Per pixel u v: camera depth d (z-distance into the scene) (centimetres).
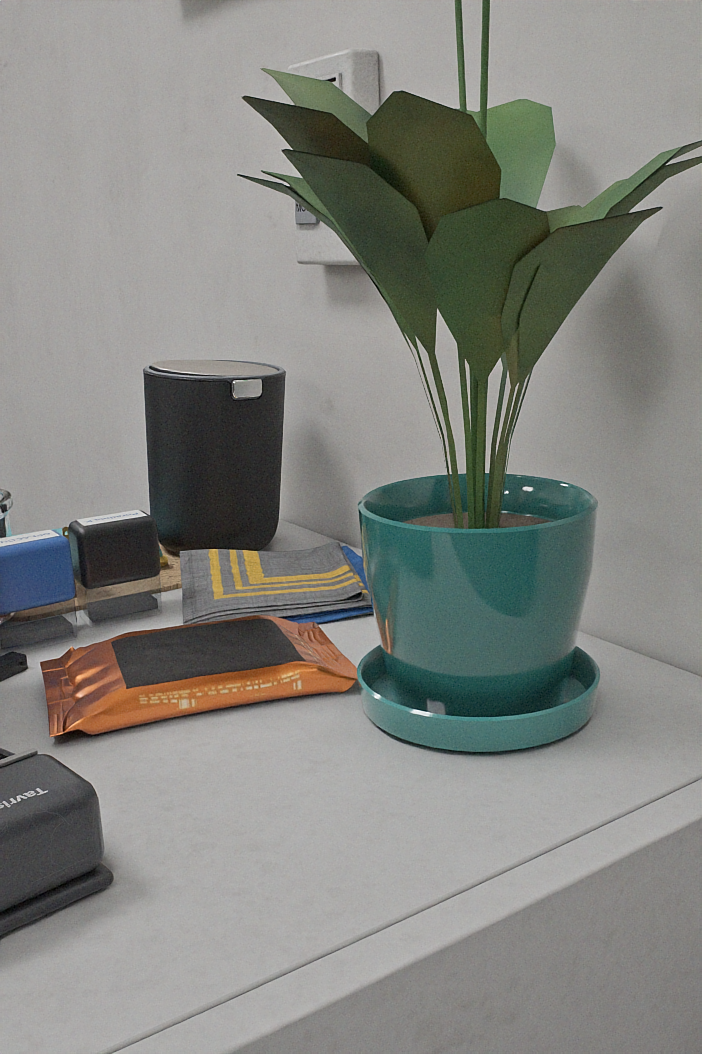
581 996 50.0
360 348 95.0
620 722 63.0
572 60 69.1
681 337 66.1
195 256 118.1
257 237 106.3
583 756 59.1
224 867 49.9
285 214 101.3
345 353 97.1
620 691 67.2
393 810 54.3
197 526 95.1
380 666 69.4
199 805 55.5
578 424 74.7
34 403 174.7
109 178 133.9
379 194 51.2
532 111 67.8
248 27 100.8
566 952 48.6
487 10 52.7
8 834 44.3
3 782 47.2
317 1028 40.7
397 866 49.5
